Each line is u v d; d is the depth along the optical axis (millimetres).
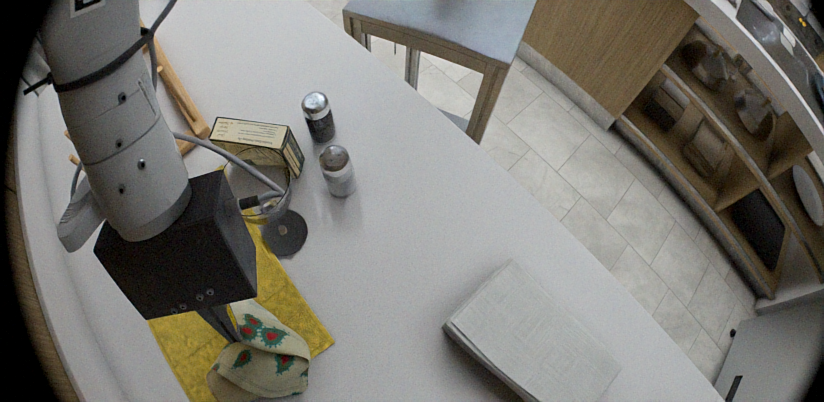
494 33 665
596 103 1631
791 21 1432
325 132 501
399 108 559
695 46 1220
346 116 547
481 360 415
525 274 426
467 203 513
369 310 450
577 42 1470
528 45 1711
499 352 390
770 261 1360
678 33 1056
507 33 668
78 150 153
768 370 919
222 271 246
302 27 610
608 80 1480
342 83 569
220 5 629
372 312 450
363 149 529
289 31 605
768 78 828
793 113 802
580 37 1438
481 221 505
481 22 673
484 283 431
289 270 459
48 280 330
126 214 183
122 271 211
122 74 152
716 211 1421
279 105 546
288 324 430
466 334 396
